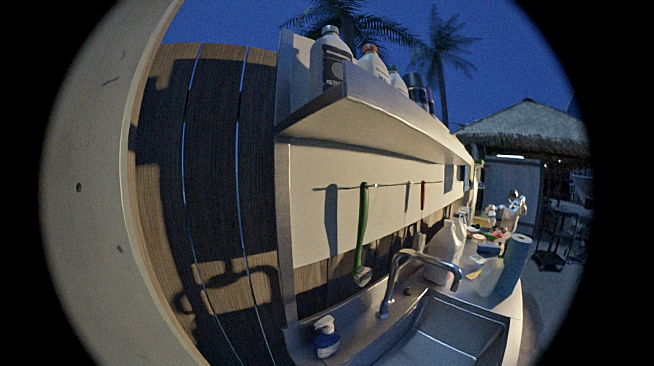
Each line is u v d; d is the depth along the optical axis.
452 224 0.571
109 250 0.084
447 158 0.466
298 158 0.306
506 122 2.223
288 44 0.250
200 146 0.340
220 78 0.331
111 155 0.083
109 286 0.075
